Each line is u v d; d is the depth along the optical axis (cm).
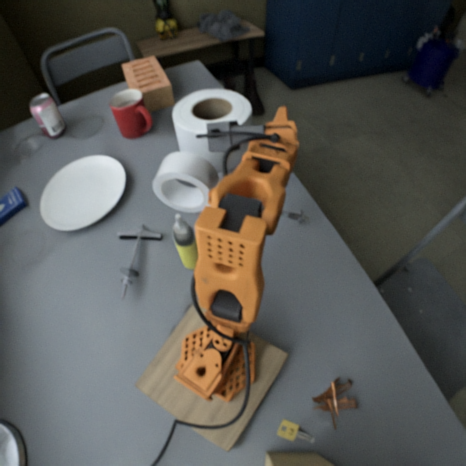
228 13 160.1
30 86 137.8
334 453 32.6
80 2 133.3
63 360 39.9
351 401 35.2
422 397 35.5
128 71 73.6
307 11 151.0
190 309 42.8
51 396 36.8
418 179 155.5
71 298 45.6
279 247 50.1
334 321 42.9
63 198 56.7
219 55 201.5
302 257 48.9
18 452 31.7
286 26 172.0
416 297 72.5
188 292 46.1
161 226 52.9
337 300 44.7
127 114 59.8
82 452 32.9
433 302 71.3
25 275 47.9
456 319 68.1
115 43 108.9
